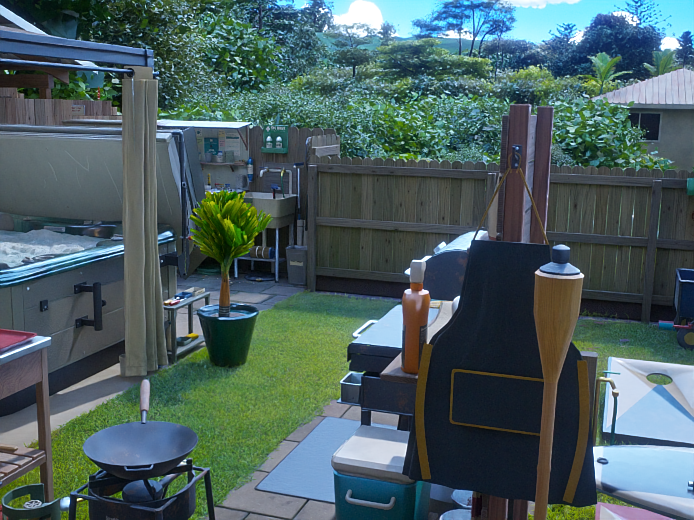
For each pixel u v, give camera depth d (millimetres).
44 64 4282
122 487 2801
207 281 8416
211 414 4787
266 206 8271
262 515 3623
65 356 5106
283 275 8789
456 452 2029
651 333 6724
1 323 4578
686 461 2273
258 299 7676
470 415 1996
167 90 23447
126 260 5202
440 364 2015
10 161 6561
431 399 2036
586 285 7243
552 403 1772
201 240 5609
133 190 5114
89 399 4995
